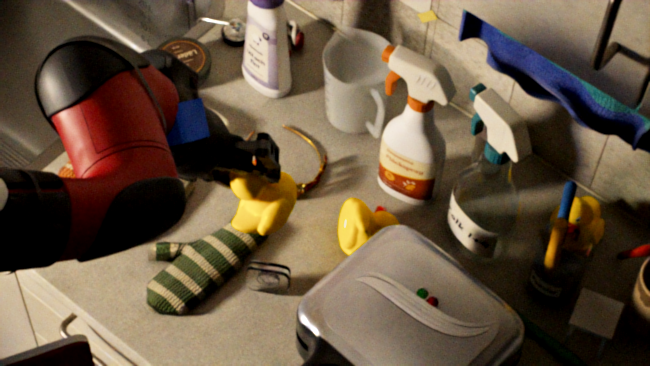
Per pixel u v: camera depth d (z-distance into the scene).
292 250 1.714
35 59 2.203
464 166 1.807
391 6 1.820
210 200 1.756
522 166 1.811
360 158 1.808
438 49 1.812
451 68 1.821
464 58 1.786
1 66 2.191
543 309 1.676
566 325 1.664
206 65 1.856
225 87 1.873
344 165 1.799
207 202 1.754
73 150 1.093
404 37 1.847
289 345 1.631
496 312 1.531
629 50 1.091
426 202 1.755
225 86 1.874
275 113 1.849
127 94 1.101
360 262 1.569
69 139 1.098
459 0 1.196
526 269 1.711
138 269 1.687
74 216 1.007
